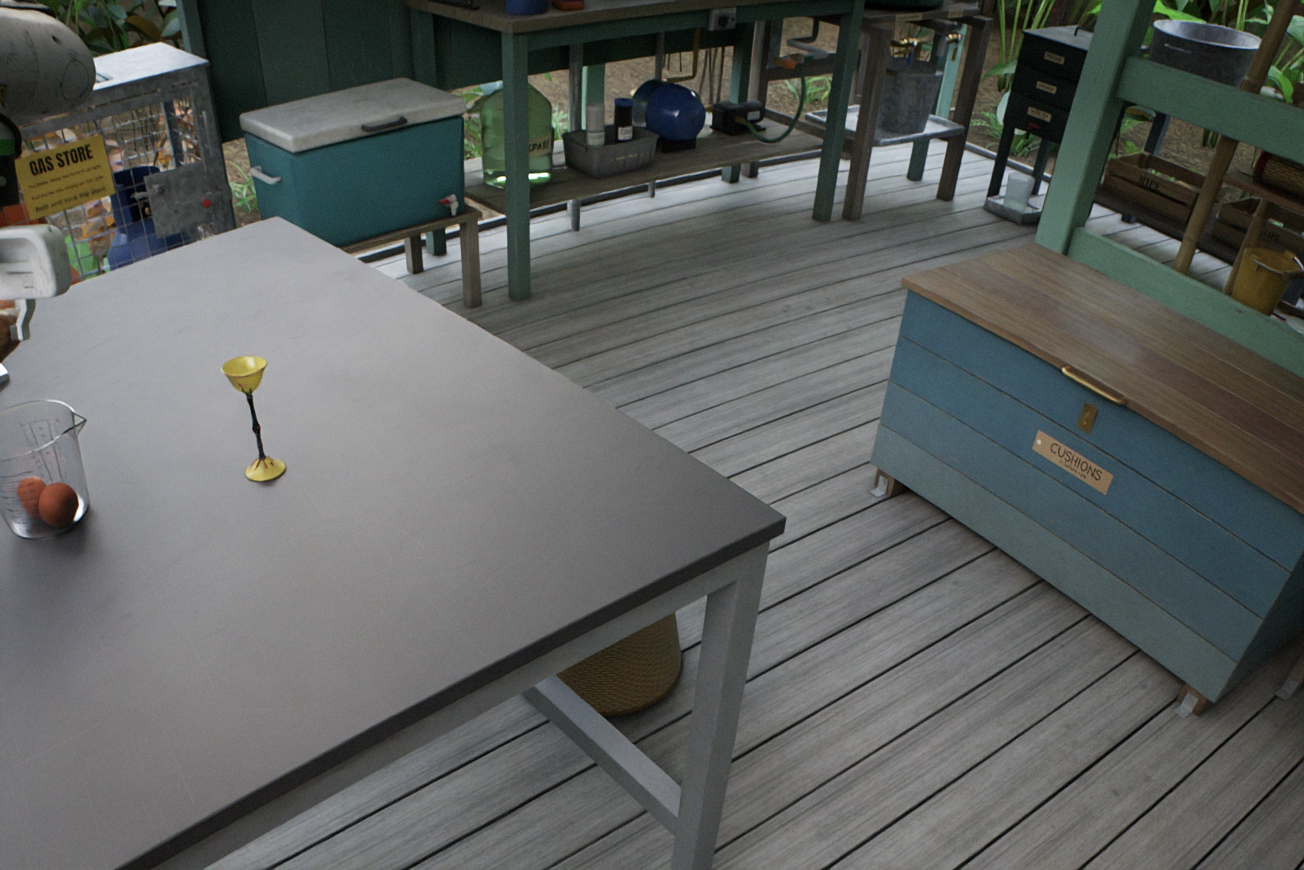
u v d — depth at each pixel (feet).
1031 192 13.424
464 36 9.824
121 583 3.695
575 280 10.936
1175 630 6.770
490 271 11.093
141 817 3.038
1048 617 7.576
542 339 10.043
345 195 8.797
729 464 8.680
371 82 9.650
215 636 3.508
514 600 3.607
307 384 4.543
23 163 7.409
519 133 9.134
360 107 8.616
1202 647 6.647
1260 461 5.749
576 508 3.934
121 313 5.114
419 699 3.321
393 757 3.461
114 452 4.246
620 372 9.628
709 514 3.919
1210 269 12.181
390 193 9.042
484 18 8.453
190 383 4.591
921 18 10.790
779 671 7.154
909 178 13.496
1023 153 16.537
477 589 3.643
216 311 5.064
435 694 3.339
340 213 8.903
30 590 3.689
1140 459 6.342
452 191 9.397
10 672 3.422
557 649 3.636
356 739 3.239
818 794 6.506
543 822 6.362
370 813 6.406
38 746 3.212
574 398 4.437
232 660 3.435
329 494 4.002
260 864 6.170
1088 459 6.679
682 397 9.355
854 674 7.150
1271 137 6.187
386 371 4.600
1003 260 7.388
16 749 3.206
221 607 3.600
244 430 4.313
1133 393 6.159
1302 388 6.406
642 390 9.420
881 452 8.233
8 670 3.428
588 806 6.437
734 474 8.601
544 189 10.249
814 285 10.996
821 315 10.517
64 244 3.201
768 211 12.413
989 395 7.080
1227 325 7.154
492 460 4.134
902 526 8.201
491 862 6.185
